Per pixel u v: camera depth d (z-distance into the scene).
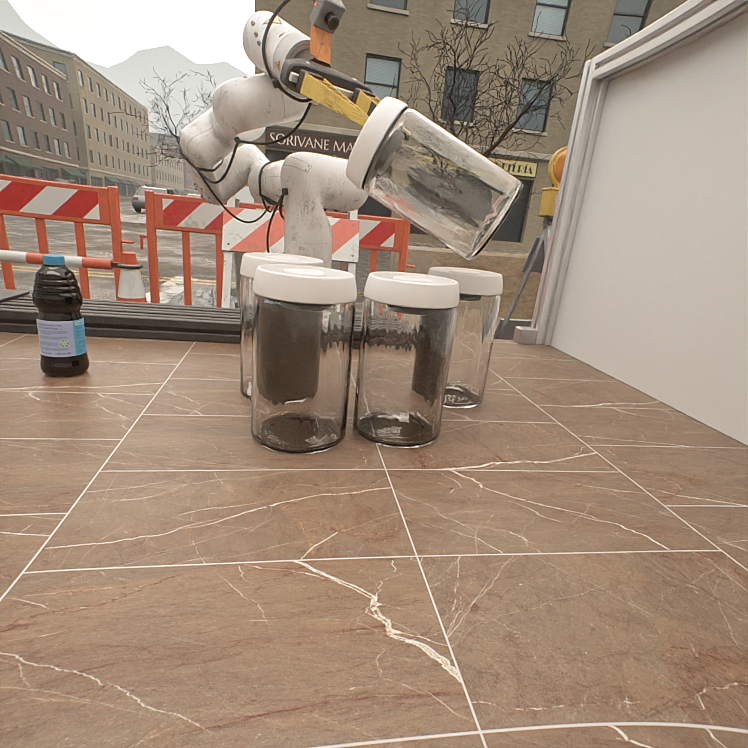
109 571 0.350
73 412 0.592
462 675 0.296
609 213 1.001
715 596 0.387
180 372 0.761
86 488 0.444
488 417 0.698
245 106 0.772
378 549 0.398
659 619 0.356
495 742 0.261
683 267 0.810
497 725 0.269
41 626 0.305
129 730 0.252
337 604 0.339
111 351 0.830
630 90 0.958
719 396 0.735
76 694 0.267
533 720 0.274
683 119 0.828
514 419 0.701
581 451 0.618
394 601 0.346
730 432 0.716
